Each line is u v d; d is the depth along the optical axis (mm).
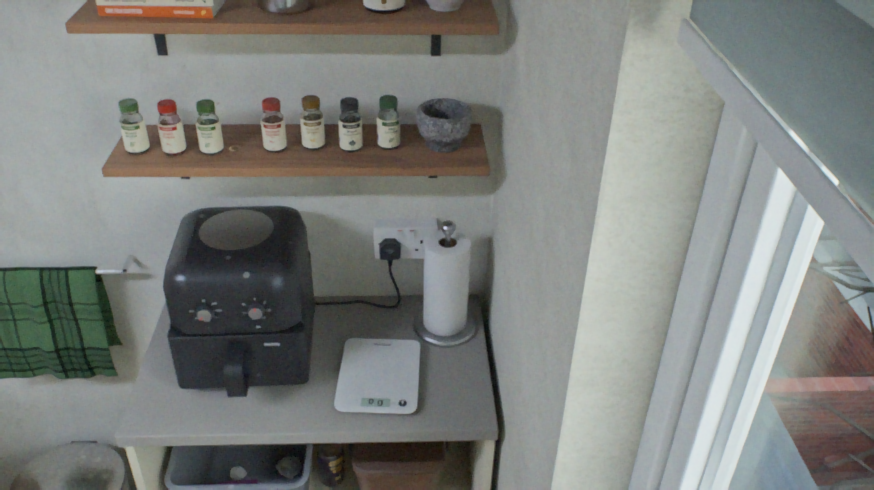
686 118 807
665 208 869
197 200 1766
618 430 1072
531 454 1305
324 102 1643
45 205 1759
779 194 734
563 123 1036
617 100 793
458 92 1641
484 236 1851
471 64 1607
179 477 1813
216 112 1646
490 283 1853
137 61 1577
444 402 1649
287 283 1517
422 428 1589
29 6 1507
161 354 1753
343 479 2008
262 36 1558
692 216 876
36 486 1985
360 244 1851
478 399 1657
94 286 1801
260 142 1596
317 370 1720
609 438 1081
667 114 804
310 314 1733
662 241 894
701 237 860
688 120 809
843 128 475
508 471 1577
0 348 1903
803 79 521
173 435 1564
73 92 1610
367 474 1802
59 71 1583
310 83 1618
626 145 822
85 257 1843
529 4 1288
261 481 2012
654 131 814
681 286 922
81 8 1398
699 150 829
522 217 1377
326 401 1646
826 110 493
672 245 898
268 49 1573
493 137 1704
